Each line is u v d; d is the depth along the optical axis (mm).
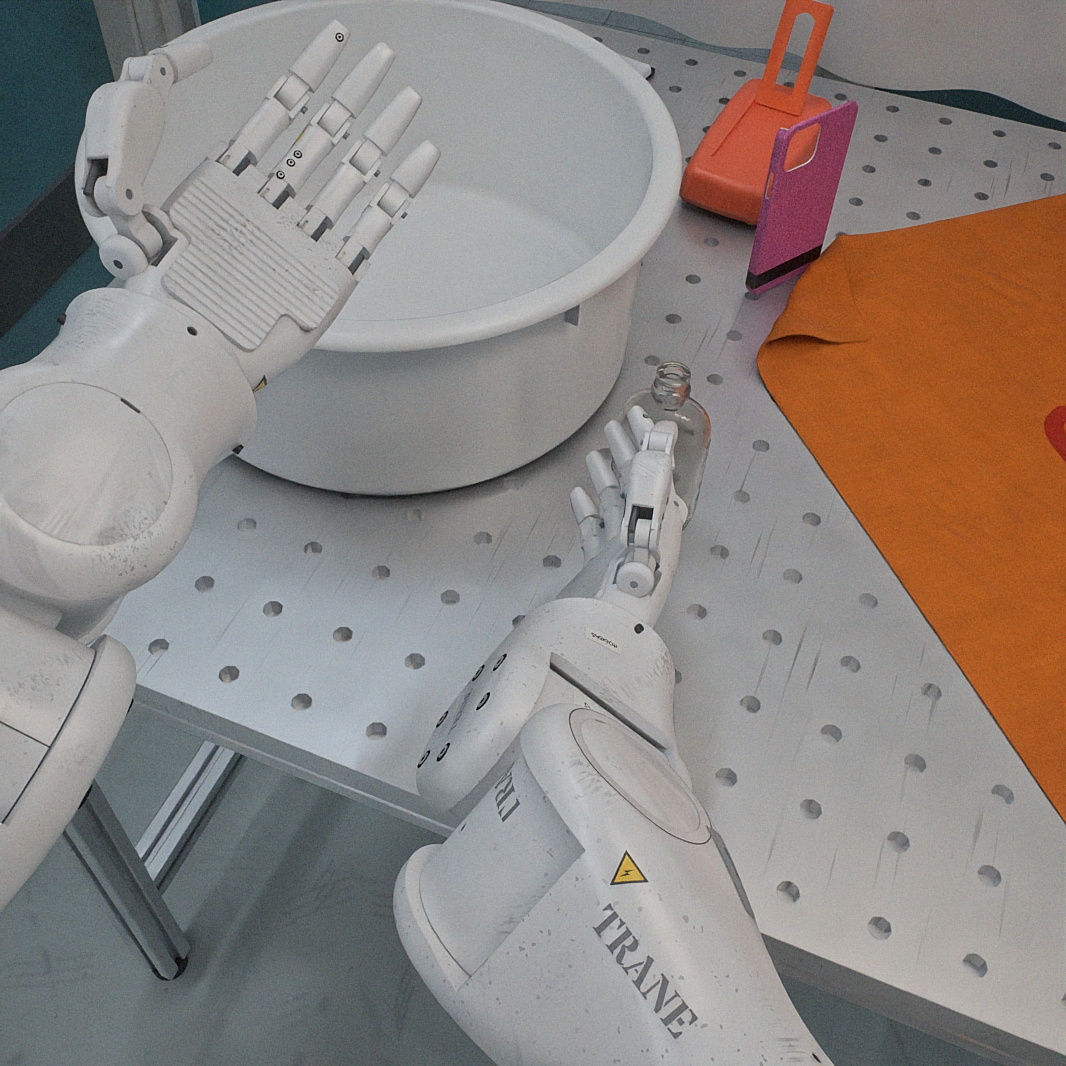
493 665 486
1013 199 1031
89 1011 1366
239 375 415
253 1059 1338
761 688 713
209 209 457
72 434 355
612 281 701
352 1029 1361
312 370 698
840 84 1140
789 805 666
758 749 687
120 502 356
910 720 702
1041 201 1027
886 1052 1363
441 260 952
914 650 734
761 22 1157
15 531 335
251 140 490
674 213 1007
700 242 983
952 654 731
